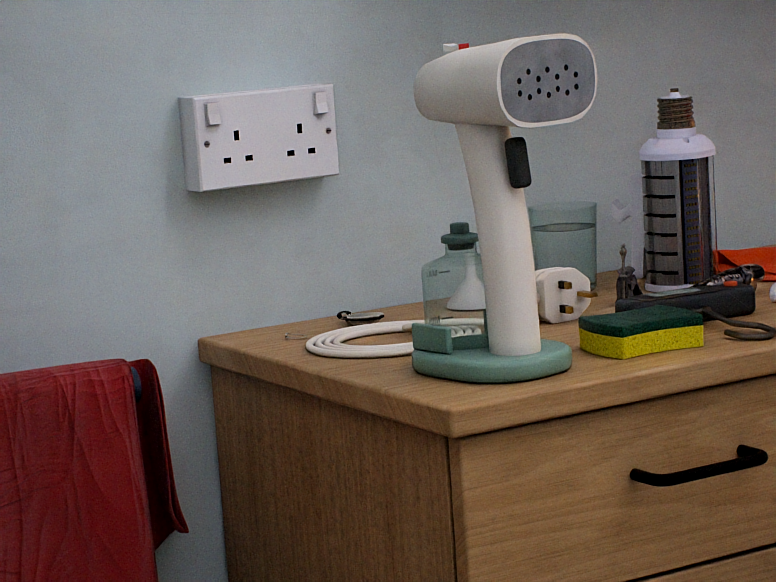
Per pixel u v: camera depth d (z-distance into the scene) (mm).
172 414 1915
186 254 1905
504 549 1578
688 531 1670
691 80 2185
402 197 2018
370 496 1679
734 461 1639
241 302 1940
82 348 1862
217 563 1956
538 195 2100
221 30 1899
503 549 1578
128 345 1885
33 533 1767
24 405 1752
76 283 1853
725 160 2220
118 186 1863
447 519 1576
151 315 1894
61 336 1851
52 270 1840
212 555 1953
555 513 1600
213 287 1923
